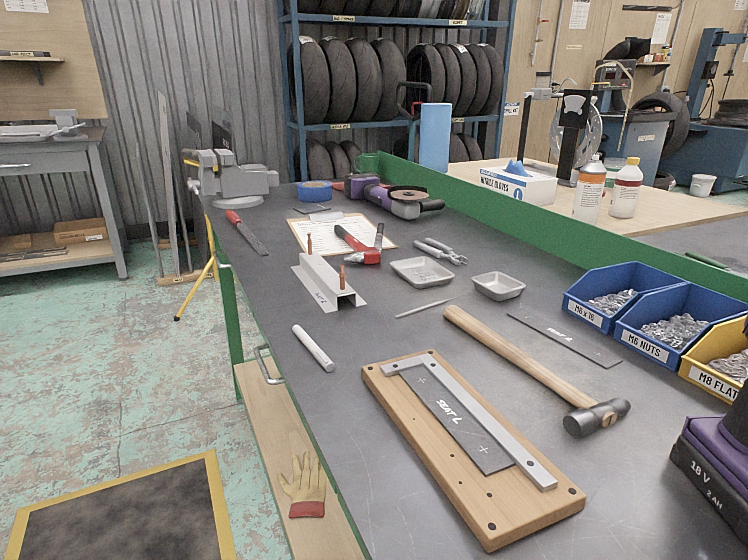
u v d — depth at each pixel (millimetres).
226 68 3673
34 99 3219
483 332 776
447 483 503
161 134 3395
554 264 1097
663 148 4484
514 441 545
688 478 536
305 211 1470
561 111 1806
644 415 629
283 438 1568
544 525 475
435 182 1581
